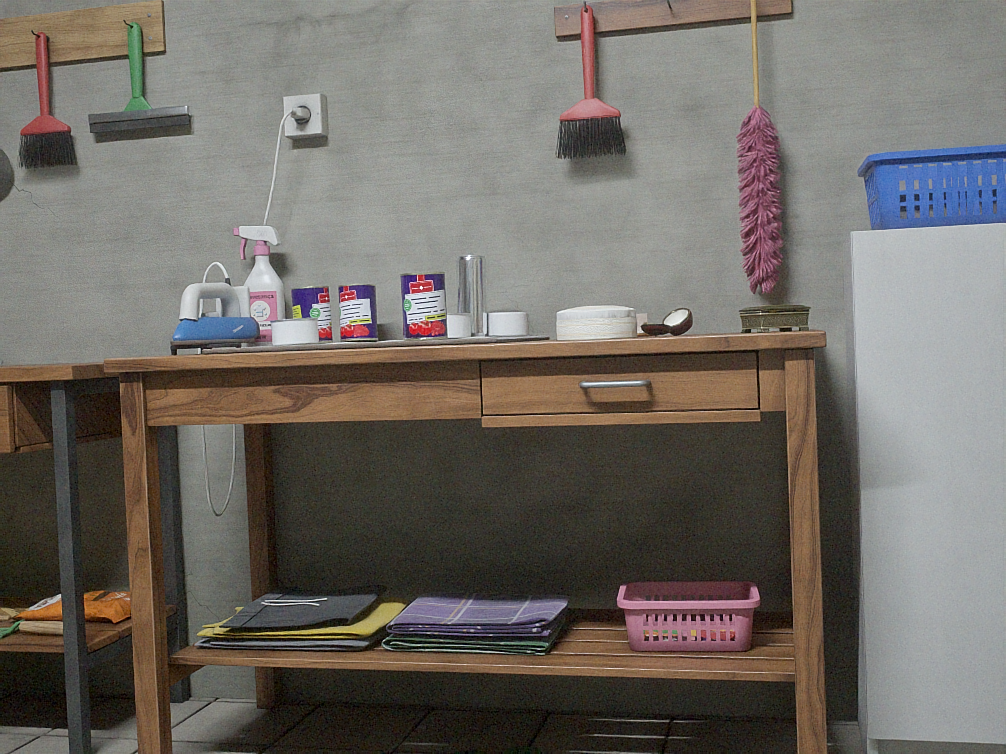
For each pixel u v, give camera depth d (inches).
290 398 78.20
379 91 97.41
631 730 90.16
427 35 96.27
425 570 98.01
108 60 103.10
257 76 99.89
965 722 75.56
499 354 73.54
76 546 87.42
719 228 91.37
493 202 95.50
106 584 105.05
